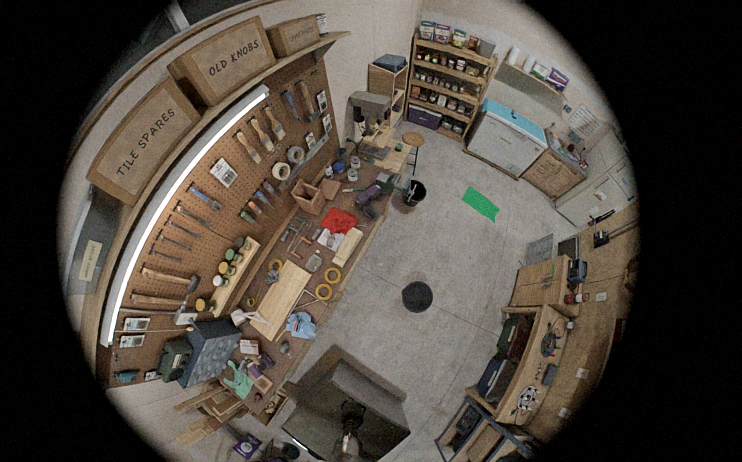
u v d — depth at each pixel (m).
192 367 0.723
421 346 1.763
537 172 2.040
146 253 0.489
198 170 0.598
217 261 0.913
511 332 1.455
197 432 0.708
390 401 1.382
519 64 1.239
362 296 2.048
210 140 0.446
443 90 2.104
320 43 0.534
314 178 1.490
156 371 0.524
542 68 0.972
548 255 1.514
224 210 0.828
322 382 1.441
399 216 2.357
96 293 0.215
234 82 0.398
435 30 1.415
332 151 1.523
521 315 1.435
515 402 0.795
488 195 2.337
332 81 1.052
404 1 0.967
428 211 2.342
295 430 1.018
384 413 1.105
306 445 0.950
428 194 2.434
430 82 2.129
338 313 2.003
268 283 1.272
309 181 1.445
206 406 0.953
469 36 1.349
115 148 0.190
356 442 0.798
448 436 1.191
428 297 1.806
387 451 0.880
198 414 1.085
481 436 0.845
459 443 1.039
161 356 0.564
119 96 0.187
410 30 1.449
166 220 0.540
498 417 0.778
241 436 1.369
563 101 1.138
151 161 0.299
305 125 1.058
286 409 1.586
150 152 0.286
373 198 1.418
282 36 0.406
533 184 2.309
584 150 1.339
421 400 1.510
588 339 0.611
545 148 1.582
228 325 1.117
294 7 0.462
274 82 0.681
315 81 0.895
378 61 1.243
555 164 1.681
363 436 0.969
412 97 2.535
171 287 0.653
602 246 0.792
